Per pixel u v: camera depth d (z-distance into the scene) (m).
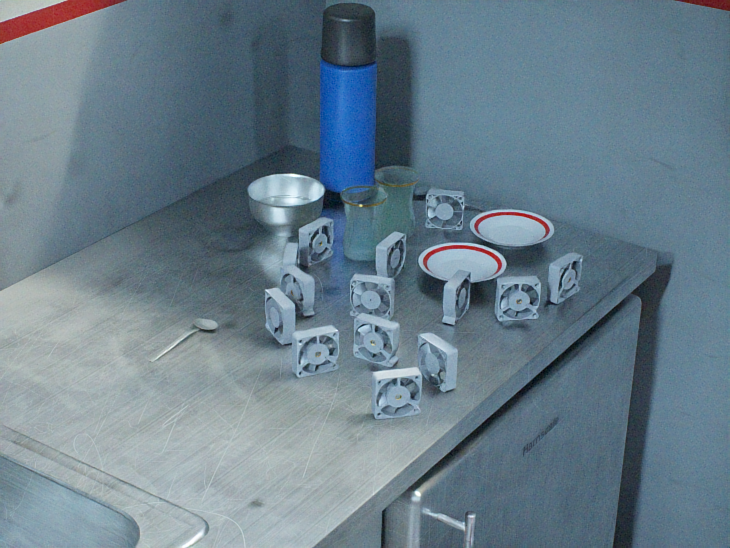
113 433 1.521
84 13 1.785
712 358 2.049
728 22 1.851
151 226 1.957
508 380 1.630
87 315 1.740
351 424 1.543
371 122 1.995
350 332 1.715
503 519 1.731
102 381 1.610
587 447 1.902
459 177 2.182
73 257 1.873
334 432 1.529
